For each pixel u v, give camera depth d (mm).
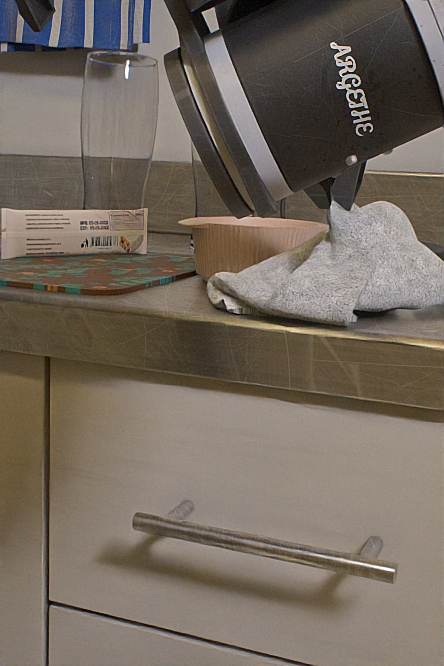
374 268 569
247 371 574
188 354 587
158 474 623
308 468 581
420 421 549
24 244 801
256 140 272
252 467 595
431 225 1037
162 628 650
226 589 617
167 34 1137
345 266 578
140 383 616
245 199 288
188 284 723
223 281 604
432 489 553
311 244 652
